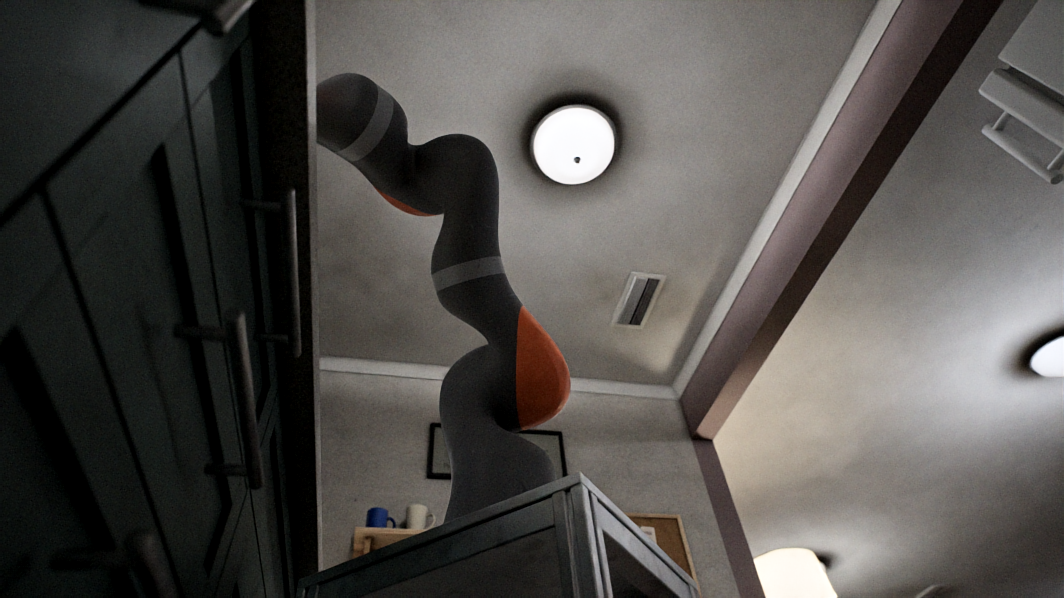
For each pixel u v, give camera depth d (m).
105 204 0.300
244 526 0.671
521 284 2.773
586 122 2.184
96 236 0.295
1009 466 4.132
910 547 4.840
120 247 0.337
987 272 2.937
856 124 2.177
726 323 2.918
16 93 0.229
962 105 2.349
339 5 1.956
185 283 0.426
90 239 0.290
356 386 2.941
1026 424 3.815
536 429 2.973
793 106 2.300
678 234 2.653
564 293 2.827
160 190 0.378
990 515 4.576
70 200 0.270
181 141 0.383
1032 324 3.206
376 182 1.113
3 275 0.233
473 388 1.087
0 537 0.264
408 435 2.798
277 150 0.576
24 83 0.232
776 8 2.061
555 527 0.689
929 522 4.584
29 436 0.275
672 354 3.154
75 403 0.294
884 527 4.587
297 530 1.021
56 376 0.275
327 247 2.564
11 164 0.230
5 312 0.236
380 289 2.732
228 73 0.478
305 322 0.720
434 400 2.977
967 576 5.282
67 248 0.272
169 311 0.415
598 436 3.023
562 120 2.184
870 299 2.999
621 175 2.441
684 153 2.397
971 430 3.817
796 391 3.432
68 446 0.295
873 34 2.116
